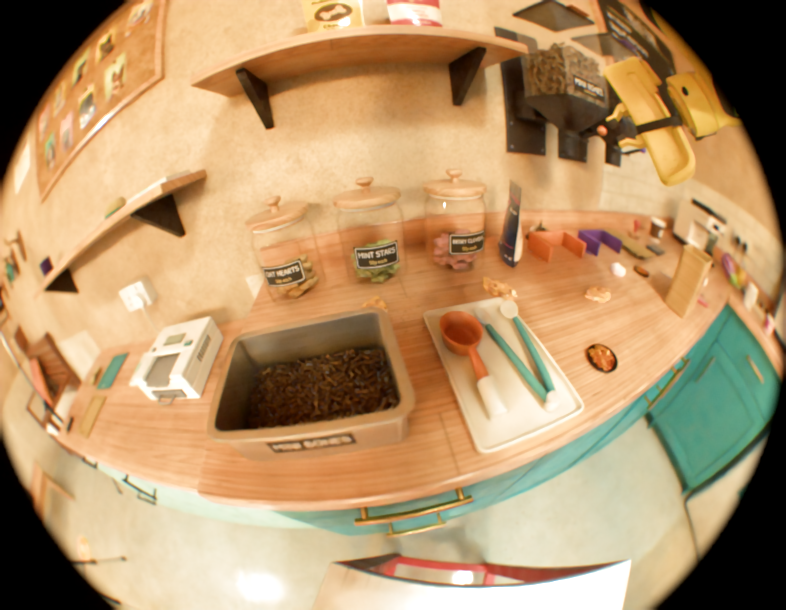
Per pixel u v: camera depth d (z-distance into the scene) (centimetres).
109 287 54.8
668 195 63.2
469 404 27.9
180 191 47.3
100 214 40.4
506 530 68.3
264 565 60.8
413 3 23.5
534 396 26.9
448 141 52.7
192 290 64.3
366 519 25.4
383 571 31.9
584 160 55.3
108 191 37.9
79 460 69.8
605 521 53.1
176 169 43.5
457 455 23.5
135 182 40.7
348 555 68.5
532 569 26.3
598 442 56.2
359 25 26.5
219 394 23.6
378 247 44.6
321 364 34.2
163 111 32.6
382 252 45.4
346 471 23.4
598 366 27.5
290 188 54.5
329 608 13.3
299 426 20.4
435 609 12.7
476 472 21.6
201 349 53.3
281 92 39.9
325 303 48.9
